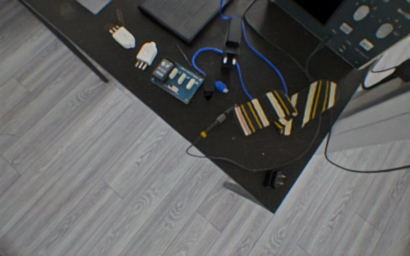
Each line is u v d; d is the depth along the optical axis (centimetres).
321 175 111.9
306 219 106.0
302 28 46.2
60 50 125.2
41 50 124.8
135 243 100.6
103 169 108.7
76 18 44.8
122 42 42.3
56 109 116.0
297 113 39.5
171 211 104.8
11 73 120.4
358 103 41.2
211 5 45.3
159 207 105.0
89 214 103.1
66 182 106.5
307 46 45.1
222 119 39.1
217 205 106.2
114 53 43.0
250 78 42.7
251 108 40.7
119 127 114.6
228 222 104.4
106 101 118.2
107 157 110.4
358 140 44.6
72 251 98.8
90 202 104.5
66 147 110.9
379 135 39.2
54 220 101.9
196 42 44.4
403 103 30.8
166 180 108.4
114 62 42.5
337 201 108.8
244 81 42.5
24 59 122.9
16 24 128.7
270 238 103.2
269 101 40.4
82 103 117.4
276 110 39.5
